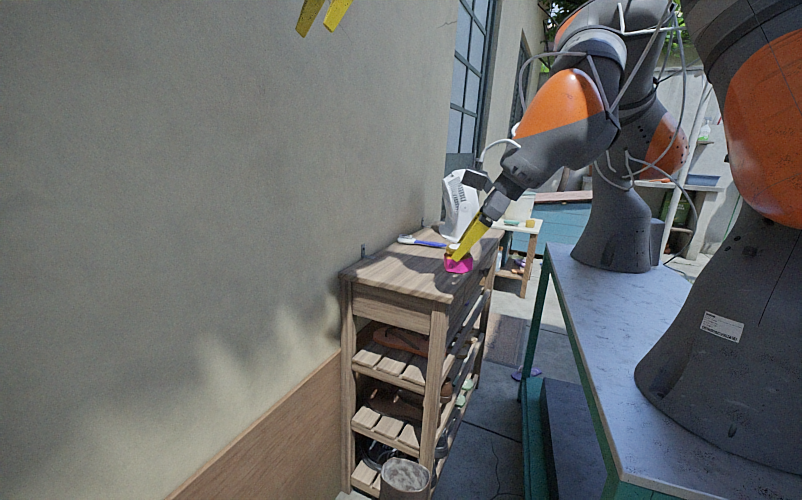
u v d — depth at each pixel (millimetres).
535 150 623
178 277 534
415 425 1055
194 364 587
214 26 518
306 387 882
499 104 2556
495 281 3116
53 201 386
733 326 439
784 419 410
